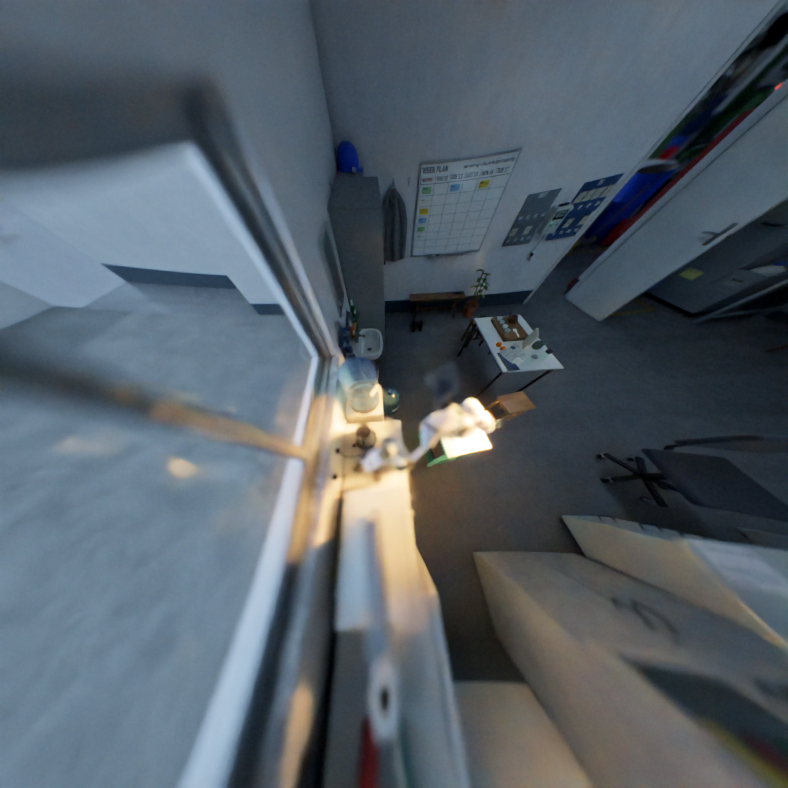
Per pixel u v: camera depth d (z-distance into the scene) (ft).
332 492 3.387
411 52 5.789
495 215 8.383
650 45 6.441
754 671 2.847
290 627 2.142
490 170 7.344
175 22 1.433
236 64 1.945
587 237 16.213
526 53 6.052
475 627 4.838
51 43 0.906
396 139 6.629
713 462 5.572
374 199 4.965
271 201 2.136
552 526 5.856
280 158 2.462
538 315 11.606
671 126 7.546
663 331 10.418
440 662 2.889
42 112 1.055
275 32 2.968
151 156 1.394
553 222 8.598
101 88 1.132
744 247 9.923
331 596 3.143
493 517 5.919
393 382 8.884
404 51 5.772
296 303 3.019
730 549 3.887
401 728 2.597
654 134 7.605
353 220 4.769
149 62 1.209
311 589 2.450
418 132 6.579
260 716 1.923
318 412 3.445
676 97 7.169
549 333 10.680
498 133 6.818
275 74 2.732
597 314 11.060
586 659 2.736
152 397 1.049
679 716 2.217
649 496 6.395
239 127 1.822
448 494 6.239
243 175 1.956
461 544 5.566
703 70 6.962
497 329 7.256
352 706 2.748
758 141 7.973
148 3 1.300
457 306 12.063
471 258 9.662
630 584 4.189
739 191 8.094
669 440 7.362
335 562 3.337
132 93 1.247
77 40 0.974
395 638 2.837
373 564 1.919
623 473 6.714
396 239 8.449
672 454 5.644
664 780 2.352
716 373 8.933
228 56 1.859
